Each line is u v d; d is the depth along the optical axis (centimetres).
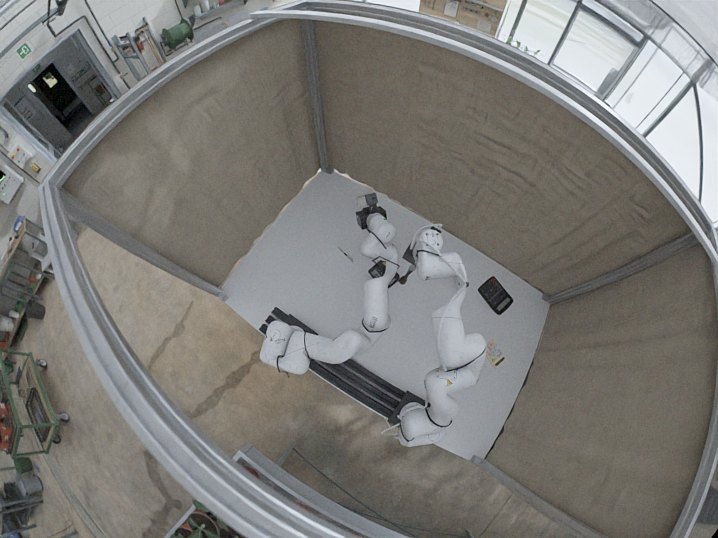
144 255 68.3
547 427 68.5
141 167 57.0
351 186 151.7
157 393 18.2
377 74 81.1
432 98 77.2
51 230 24.4
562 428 60.6
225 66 60.6
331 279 128.6
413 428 63.5
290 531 11.7
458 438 94.6
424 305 122.3
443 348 58.3
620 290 67.1
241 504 12.6
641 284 55.6
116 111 37.6
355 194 149.3
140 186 59.4
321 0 59.3
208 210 92.2
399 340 115.8
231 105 72.8
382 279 81.7
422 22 51.5
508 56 46.0
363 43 71.9
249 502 12.8
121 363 17.2
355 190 150.5
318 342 78.3
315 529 13.4
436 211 132.0
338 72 89.8
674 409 20.9
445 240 136.4
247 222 122.1
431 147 98.3
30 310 173.1
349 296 125.0
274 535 12.0
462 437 94.6
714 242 21.5
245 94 75.3
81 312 18.6
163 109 52.7
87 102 354.0
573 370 74.4
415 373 109.2
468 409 100.3
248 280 128.9
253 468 92.4
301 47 80.4
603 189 56.8
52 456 110.9
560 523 28.2
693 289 29.4
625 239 60.8
